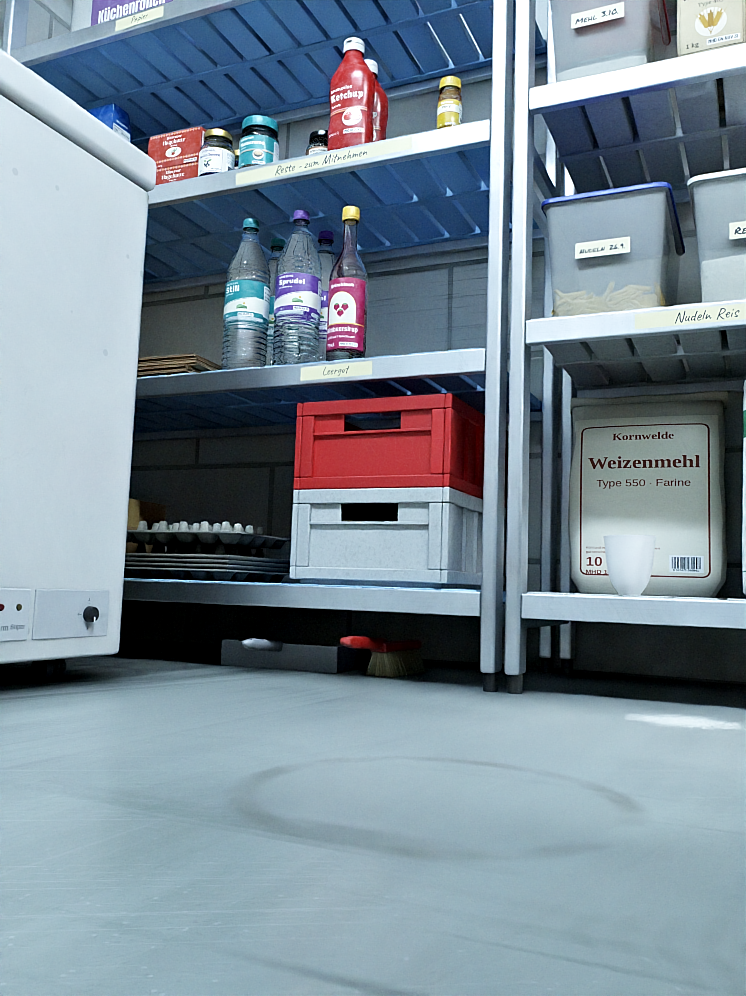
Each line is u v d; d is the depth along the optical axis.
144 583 1.654
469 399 1.732
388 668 1.531
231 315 1.659
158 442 2.268
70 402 1.261
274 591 1.534
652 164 1.649
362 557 1.505
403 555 1.473
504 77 1.464
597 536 1.522
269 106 2.149
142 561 1.684
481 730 0.984
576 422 1.602
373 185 1.689
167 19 1.796
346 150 1.576
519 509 1.366
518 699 1.283
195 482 2.205
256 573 1.710
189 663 1.669
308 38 1.877
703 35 1.351
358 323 1.564
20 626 1.166
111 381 1.341
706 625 1.236
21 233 1.181
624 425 1.534
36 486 1.200
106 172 1.338
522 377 1.390
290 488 2.085
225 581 1.586
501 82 1.463
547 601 1.333
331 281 1.582
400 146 1.531
